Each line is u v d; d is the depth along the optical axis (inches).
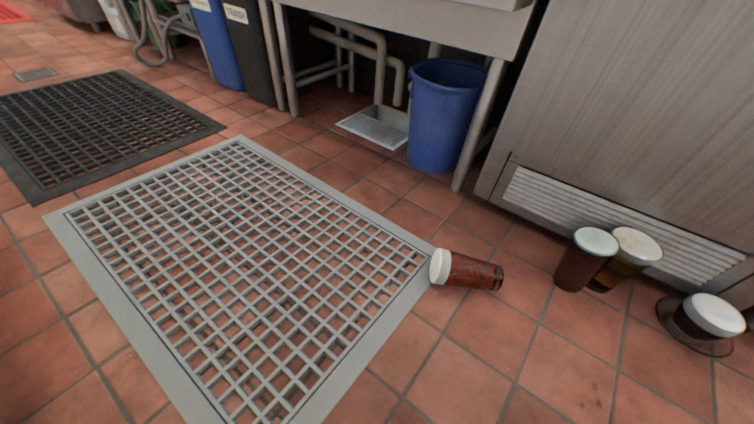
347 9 30.16
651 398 21.36
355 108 51.79
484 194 33.30
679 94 19.21
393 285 26.92
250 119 47.23
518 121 26.21
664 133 20.72
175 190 33.77
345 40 48.81
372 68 53.82
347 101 53.63
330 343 22.54
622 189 24.23
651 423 20.24
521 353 23.17
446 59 36.58
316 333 23.10
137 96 50.49
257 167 37.66
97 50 65.18
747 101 17.65
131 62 61.36
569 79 22.30
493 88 27.04
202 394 19.73
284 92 47.64
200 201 32.73
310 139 43.83
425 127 34.73
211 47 50.65
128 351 21.78
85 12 69.87
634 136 21.83
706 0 16.53
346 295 25.92
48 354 21.30
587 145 24.00
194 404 19.40
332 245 29.81
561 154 25.57
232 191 34.58
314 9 32.60
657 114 20.40
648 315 26.11
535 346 23.63
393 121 53.89
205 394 19.74
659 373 22.65
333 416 19.58
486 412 20.24
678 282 26.00
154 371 20.77
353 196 35.34
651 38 18.59
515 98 25.32
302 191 34.83
